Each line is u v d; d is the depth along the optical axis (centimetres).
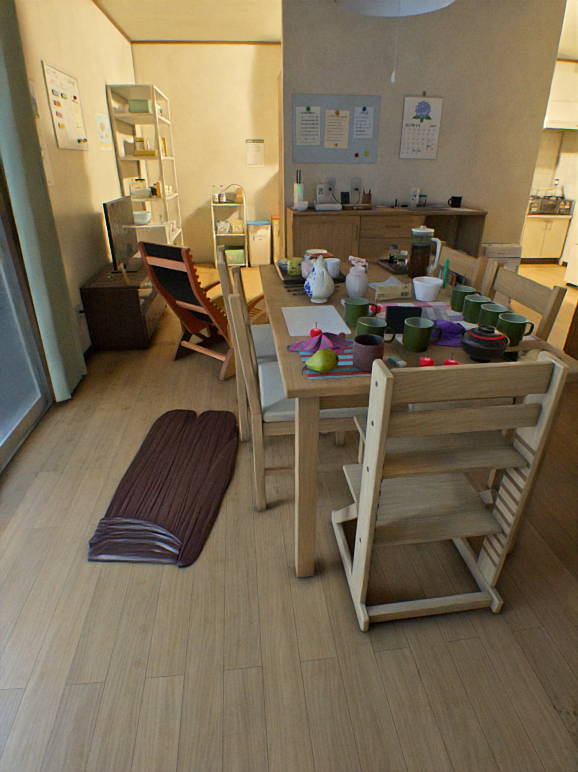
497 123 352.4
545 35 324.9
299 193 334.0
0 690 110.5
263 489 167.3
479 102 343.4
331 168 354.8
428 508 132.1
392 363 118.5
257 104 514.7
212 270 554.5
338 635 126.3
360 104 334.4
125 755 98.4
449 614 131.9
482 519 127.6
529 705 107.8
